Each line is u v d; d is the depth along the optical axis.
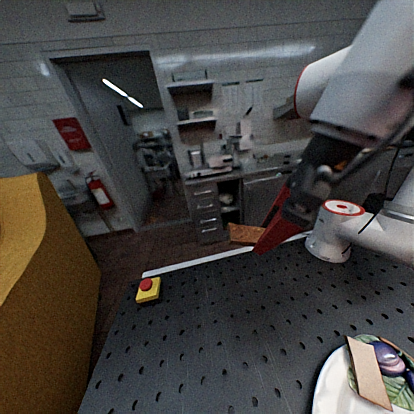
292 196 0.147
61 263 0.732
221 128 1.691
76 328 0.703
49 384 0.469
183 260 1.549
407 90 0.092
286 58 1.480
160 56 1.311
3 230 0.651
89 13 1.100
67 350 0.598
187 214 2.483
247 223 1.589
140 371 0.336
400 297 0.395
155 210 2.804
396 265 0.477
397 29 0.086
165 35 1.254
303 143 1.960
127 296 0.503
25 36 1.128
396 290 0.411
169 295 0.486
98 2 1.094
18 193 0.714
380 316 0.364
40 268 0.572
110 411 0.289
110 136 1.911
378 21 0.094
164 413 0.276
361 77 0.102
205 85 1.305
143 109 6.000
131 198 2.160
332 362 0.290
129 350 0.368
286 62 1.496
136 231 2.175
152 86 3.778
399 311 0.375
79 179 1.688
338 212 0.450
